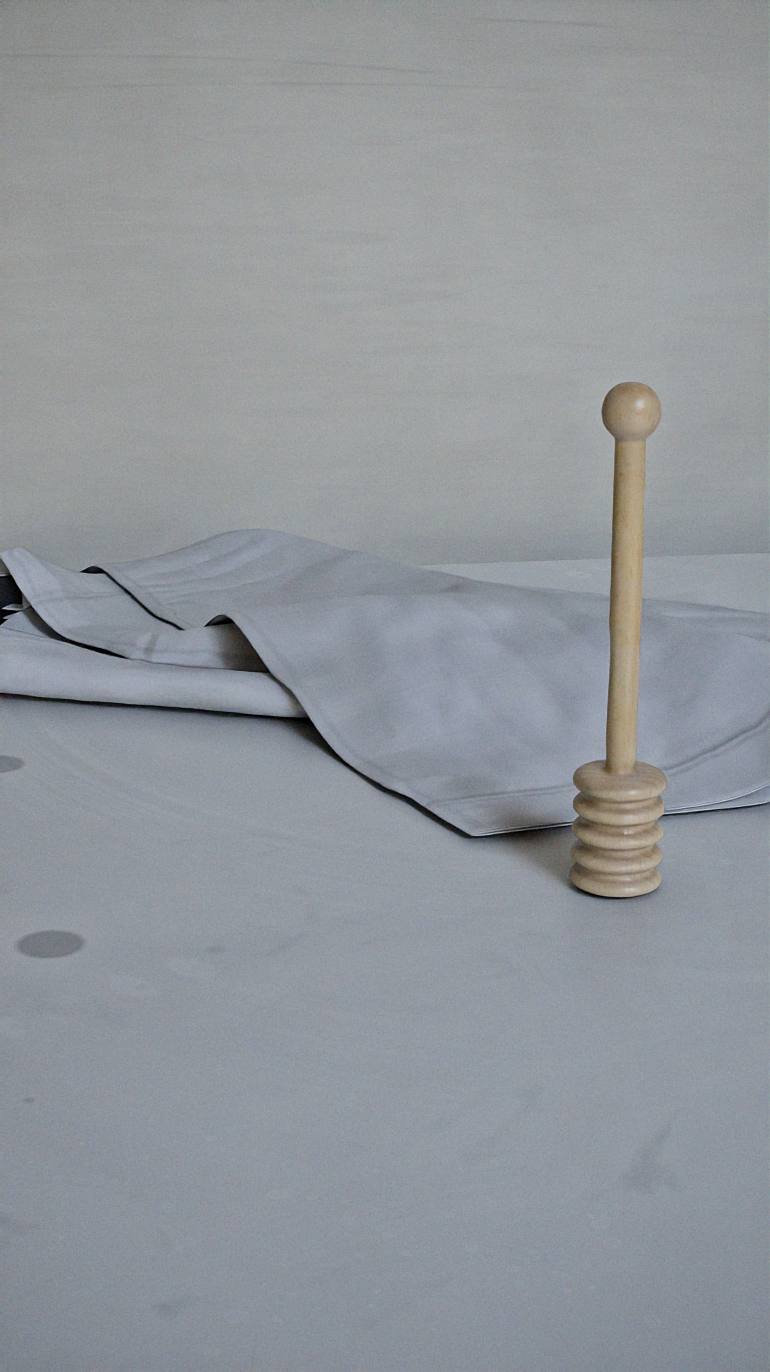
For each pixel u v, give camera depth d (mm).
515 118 813
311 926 447
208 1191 345
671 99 822
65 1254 326
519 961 431
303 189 806
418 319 829
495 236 825
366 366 830
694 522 875
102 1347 303
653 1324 310
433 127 808
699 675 553
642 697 555
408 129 806
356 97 799
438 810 507
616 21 809
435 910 455
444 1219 337
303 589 677
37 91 777
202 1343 304
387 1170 352
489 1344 305
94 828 499
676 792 518
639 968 428
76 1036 397
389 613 594
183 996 414
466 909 456
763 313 854
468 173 816
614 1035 400
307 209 808
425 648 581
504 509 858
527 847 491
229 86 789
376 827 502
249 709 573
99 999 412
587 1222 337
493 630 589
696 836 498
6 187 785
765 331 857
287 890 465
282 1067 386
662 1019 406
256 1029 401
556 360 844
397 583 667
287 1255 327
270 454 834
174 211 799
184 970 425
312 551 707
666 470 866
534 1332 308
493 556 863
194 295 810
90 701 592
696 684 551
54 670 584
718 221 840
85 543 830
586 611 599
